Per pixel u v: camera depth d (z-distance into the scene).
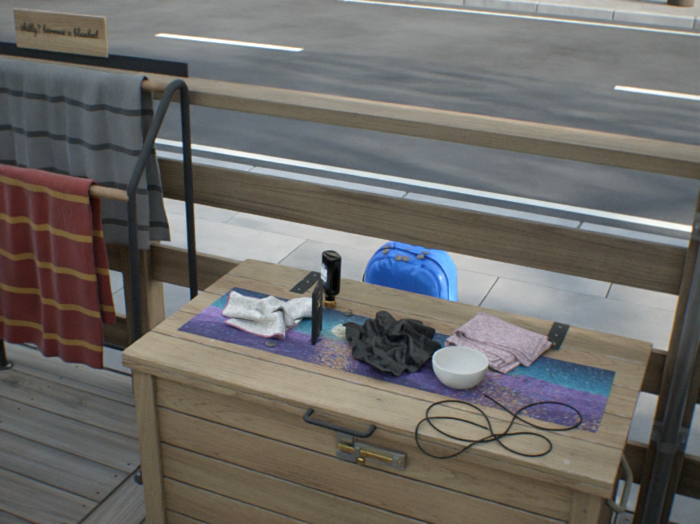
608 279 2.234
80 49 2.508
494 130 2.167
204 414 2.094
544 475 1.745
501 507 1.852
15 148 2.670
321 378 2.004
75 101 2.500
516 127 2.195
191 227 2.582
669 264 2.157
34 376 3.112
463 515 1.900
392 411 1.893
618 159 2.059
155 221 2.608
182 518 2.264
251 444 2.069
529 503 1.820
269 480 2.090
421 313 2.292
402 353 2.065
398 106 2.345
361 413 1.885
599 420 1.875
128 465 2.676
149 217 2.601
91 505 2.507
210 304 2.311
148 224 2.557
